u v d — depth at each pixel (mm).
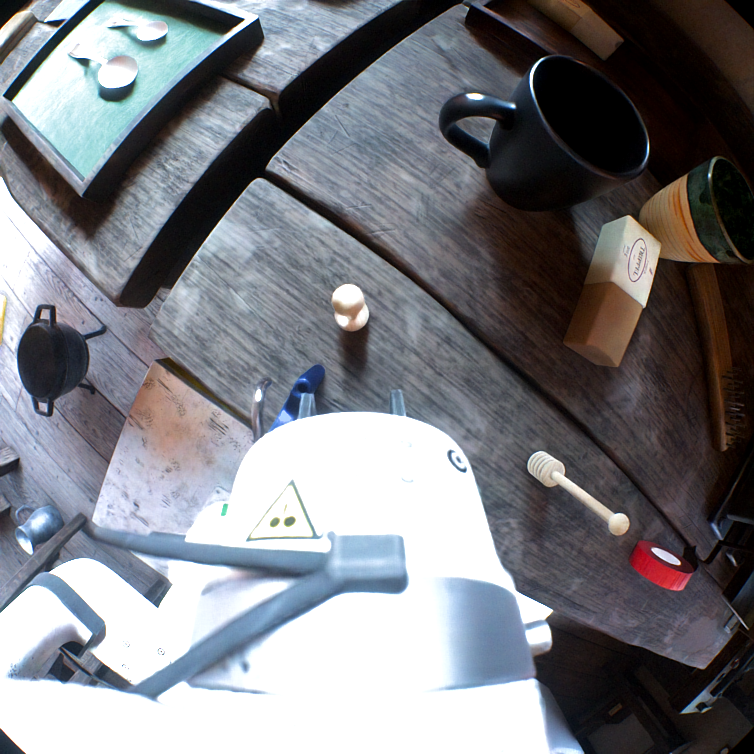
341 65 250
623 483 273
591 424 263
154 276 262
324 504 76
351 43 228
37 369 764
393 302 242
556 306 249
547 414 259
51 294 998
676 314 258
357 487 80
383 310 242
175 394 430
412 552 67
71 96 185
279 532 72
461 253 241
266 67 211
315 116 221
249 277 234
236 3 196
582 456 266
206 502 445
